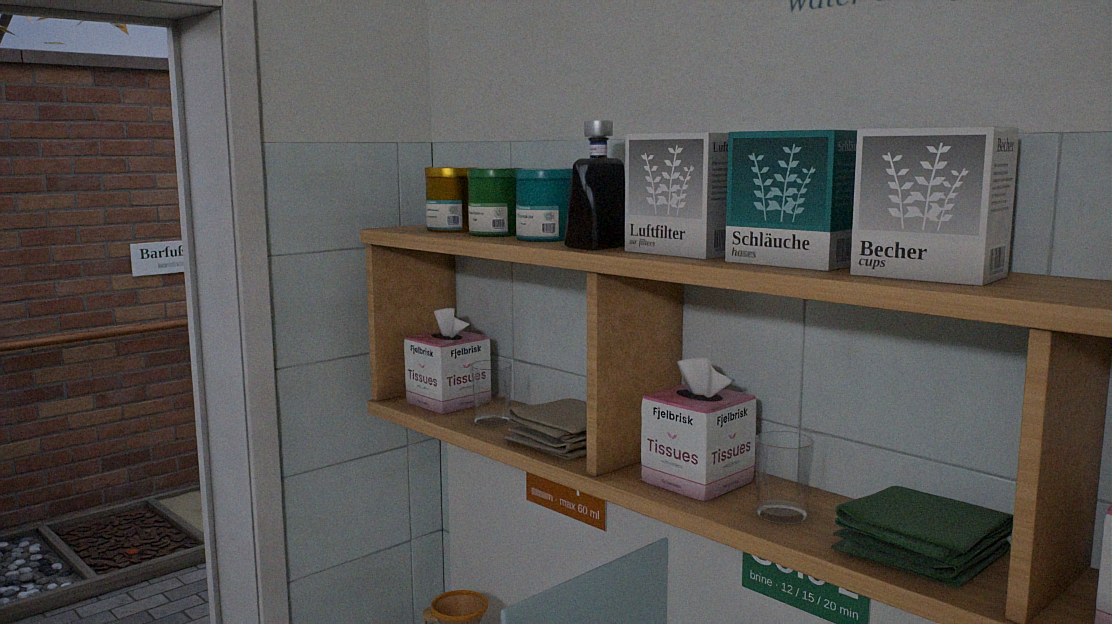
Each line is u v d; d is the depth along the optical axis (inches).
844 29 46.03
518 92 63.96
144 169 179.15
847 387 48.33
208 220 64.38
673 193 47.79
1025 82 40.26
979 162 36.71
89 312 175.50
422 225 68.94
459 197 62.69
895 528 40.49
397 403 67.49
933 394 45.00
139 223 179.83
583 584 52.77
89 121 171.50
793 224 42.93
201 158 63.96
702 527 46.29
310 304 66.43
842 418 48.77
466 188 62.87
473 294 70.39
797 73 48.21
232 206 61.57
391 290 67.71
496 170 58.81
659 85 54.92
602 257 49.03
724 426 48.57
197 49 62.30
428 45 70.59
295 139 64.09
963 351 43.68
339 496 70.06
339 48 65.53
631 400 53.32
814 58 47.40
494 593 71.79
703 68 52.48
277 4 62.02
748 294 52.13
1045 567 36.41
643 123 56.17
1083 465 38.15
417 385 66.26
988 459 43.45
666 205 48.22
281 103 63.07
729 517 46.30
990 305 34.70
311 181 65.31
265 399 64.32
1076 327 32.64
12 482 169.97
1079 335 35.81
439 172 62.34
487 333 69.73
